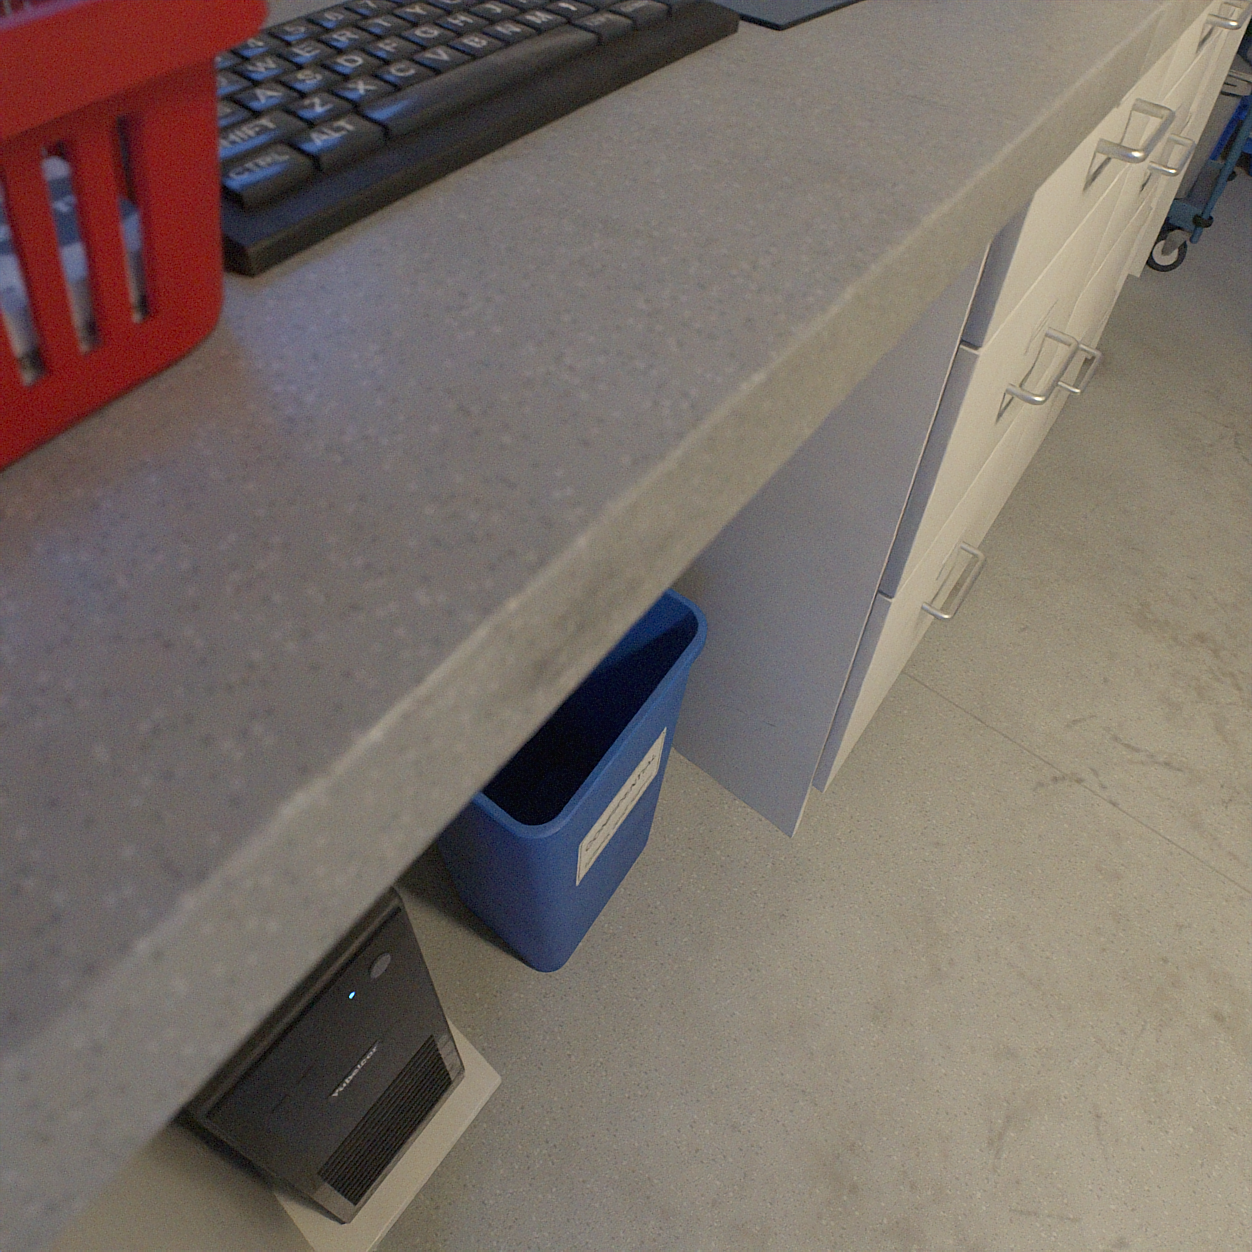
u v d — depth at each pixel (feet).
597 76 0.987
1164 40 1.542
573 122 0.954
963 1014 3.209
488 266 0.733
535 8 1.082
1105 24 1.286
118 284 0.549
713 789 3.847
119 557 0.504
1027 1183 2.835
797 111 0.982
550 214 0.799
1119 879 3.557
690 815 3.763
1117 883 3.545
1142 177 3.317
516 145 0.910
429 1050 2.316
